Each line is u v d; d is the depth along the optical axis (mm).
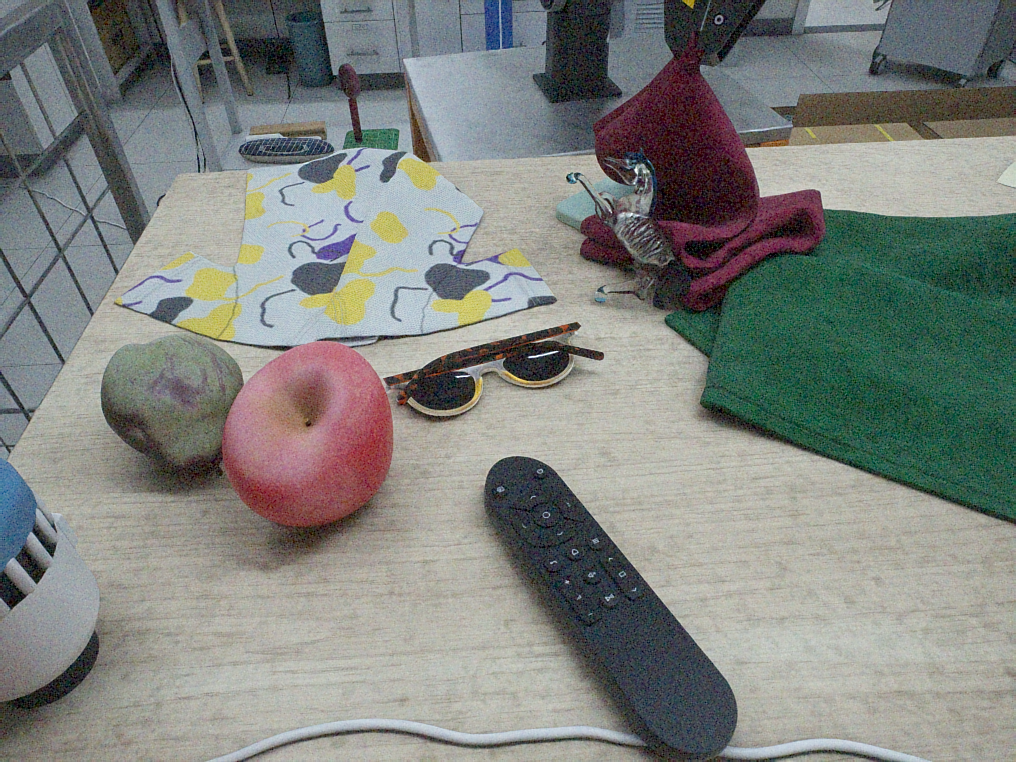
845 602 357
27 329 2019
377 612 357
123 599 365
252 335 518
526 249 601
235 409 356
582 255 587
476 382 474
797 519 394
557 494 385
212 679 334
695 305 518
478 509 403
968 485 404
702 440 438
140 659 341
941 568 370
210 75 3476
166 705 325
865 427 434
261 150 2210
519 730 311
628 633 327
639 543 384
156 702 326
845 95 2063
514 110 843
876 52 3275
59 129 2752
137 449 402
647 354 498
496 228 626
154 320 538
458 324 524
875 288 492
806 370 452
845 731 311
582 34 816
